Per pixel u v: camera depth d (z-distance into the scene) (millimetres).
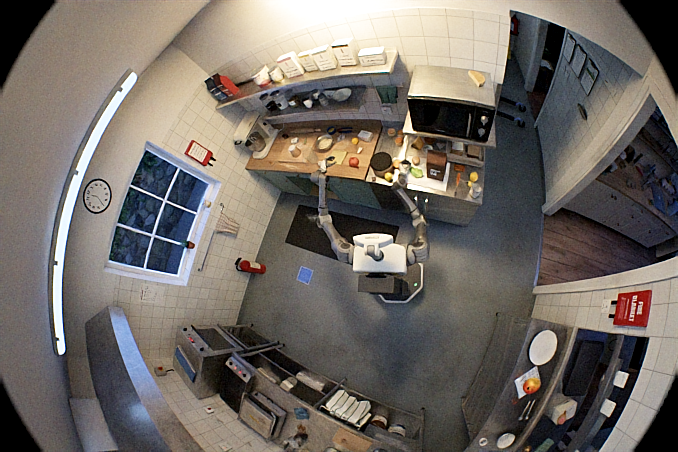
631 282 299
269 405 1427
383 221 2515
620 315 323
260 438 1311
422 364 1902
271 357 2345
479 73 805
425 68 985
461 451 1283
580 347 616
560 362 735
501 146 2110
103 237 1099
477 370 1637
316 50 1016
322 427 1279
